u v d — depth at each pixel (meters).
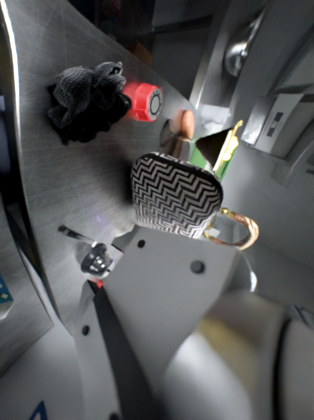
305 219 0.813
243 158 0.970
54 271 0.242
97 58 0.137
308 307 0.603
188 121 0.400
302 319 0.466
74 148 0.173
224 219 1.190
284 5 0.644
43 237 0.192
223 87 0.775
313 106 0.600
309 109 0.609
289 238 0.899
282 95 0.587
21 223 0.787
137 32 0.862
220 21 0.373
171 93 0.294
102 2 0.619
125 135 0.239
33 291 0.254
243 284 0.054
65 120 0.117
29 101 0.110
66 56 0.113
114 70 0.145
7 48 0.084
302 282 0.733
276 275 0.754
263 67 0.725
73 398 0.293
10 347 0.261
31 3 0.082
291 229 0.878
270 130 0.662
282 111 0.605
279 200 0.888
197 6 0.808
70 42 0.109
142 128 0.269
